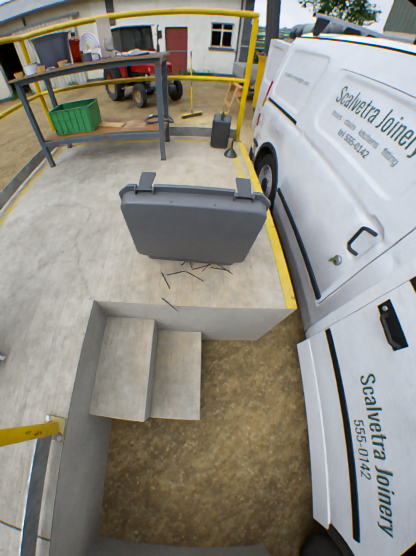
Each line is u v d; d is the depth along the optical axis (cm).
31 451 59.4
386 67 53.1
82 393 80.8
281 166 147.0
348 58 71.8
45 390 72.8
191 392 108.7
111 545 71.0
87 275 103.6
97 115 154.8
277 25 221.9
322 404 87.4
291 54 124.4
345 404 70.1
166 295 97.0
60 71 104.5
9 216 134.1
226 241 73.1
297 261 127.4
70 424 68.5
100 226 123.1
